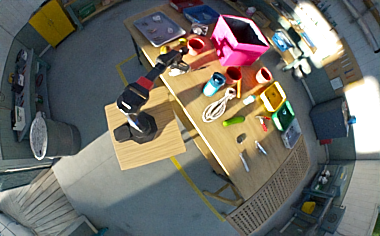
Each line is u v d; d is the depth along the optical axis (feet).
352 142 3.540
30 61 2.703
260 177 2.683
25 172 2.136
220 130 2.741
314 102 6.663
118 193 4.717
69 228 2.477
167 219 4.769
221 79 2.255
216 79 2.212
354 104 2.966
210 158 4.784
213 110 2.789
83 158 4.728
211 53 3.018
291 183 3.237
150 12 3.091
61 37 4.919
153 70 1.823
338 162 4.940
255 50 2.357
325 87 5.092
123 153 2.804
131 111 1.538
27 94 2.493
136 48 4.460
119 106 1.541
